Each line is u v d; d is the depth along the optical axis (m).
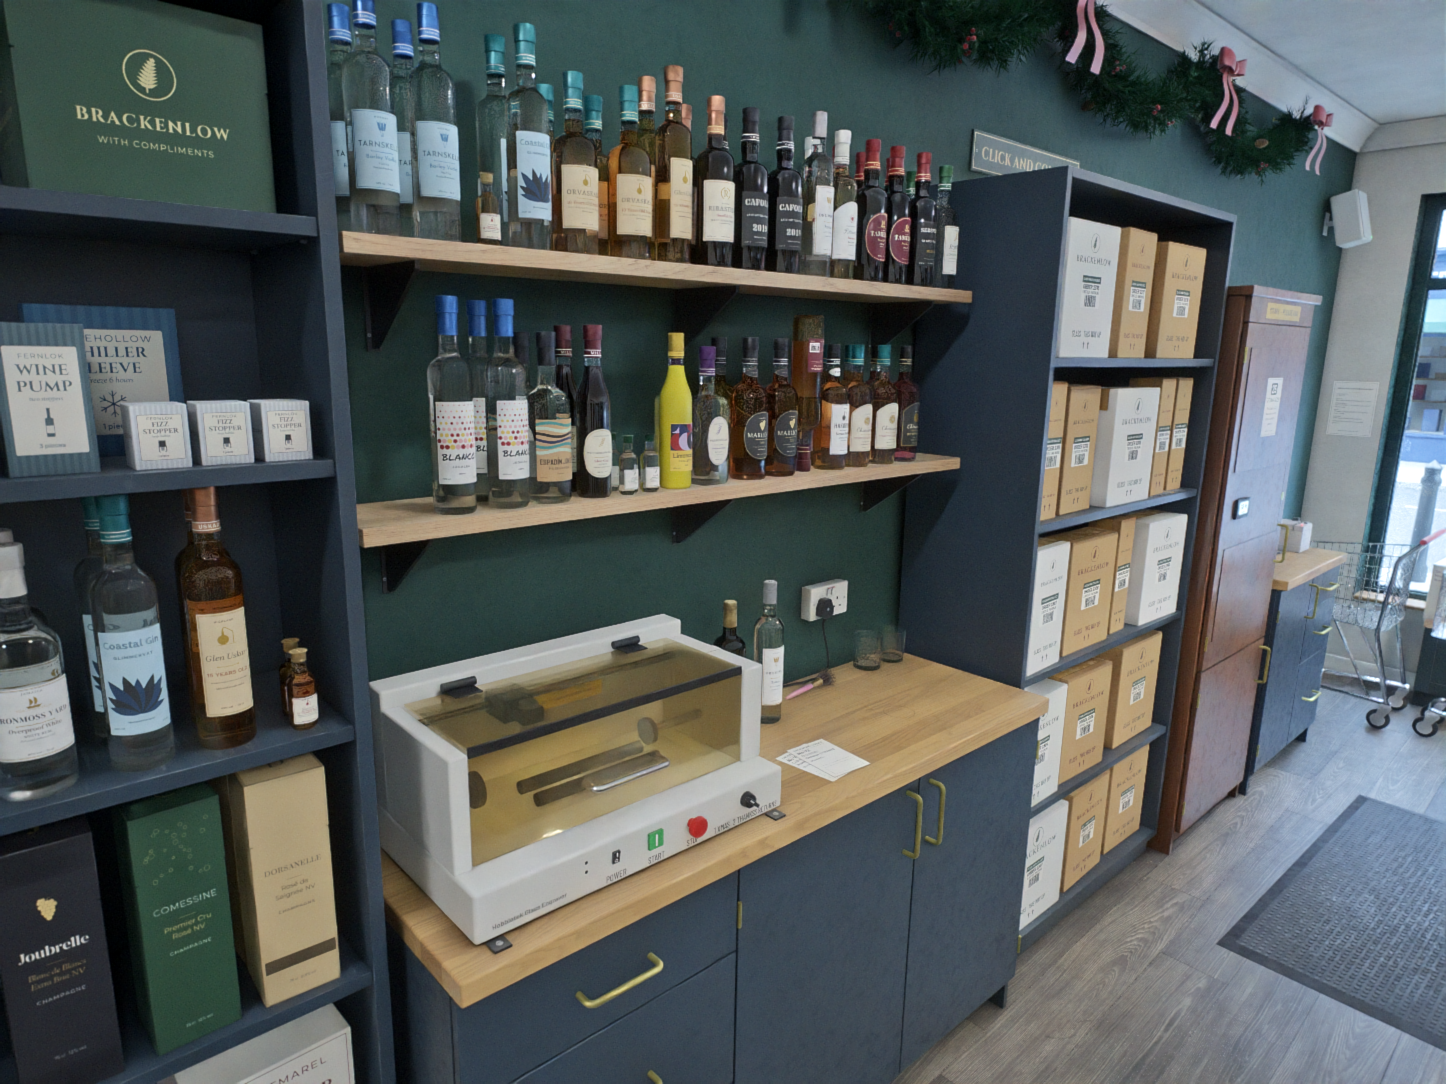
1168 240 2.940
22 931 1.042
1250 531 3.206
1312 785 3.805
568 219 1.506
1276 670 3.643
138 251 1.238
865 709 2.178
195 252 1.284
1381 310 4.800
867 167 2.005
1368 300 4.837
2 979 1.039
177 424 1.068
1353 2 3.048
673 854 1.542
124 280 1.233
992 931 2.316
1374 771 3.944
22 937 1.043
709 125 1.695
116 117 0.995
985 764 2.143
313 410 1.208
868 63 2.192
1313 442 5.110
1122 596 2.807
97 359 1.139
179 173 1.044
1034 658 2.425
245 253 1.326
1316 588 3.841
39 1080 1.079
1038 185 2.153
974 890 2.212
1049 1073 2.261
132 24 0.991
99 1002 1.108
